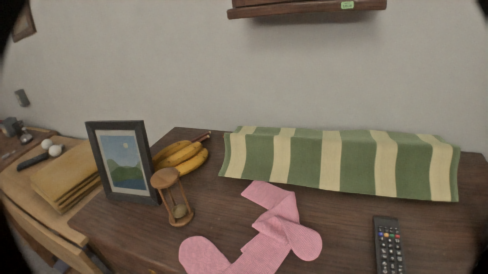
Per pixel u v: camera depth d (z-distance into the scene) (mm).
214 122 835
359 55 560
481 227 365
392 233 378
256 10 462
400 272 316
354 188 482
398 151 471
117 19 738
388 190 465
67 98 1084
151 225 483
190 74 759
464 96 514
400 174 476
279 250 397
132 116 973
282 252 393
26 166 940
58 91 1083
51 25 860
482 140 546
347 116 655
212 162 658
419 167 465
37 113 1299
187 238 443
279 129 646
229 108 779
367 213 449
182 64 749
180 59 741
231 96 751
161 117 914
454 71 496
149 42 746
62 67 973
